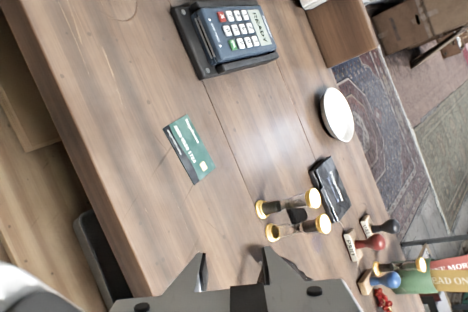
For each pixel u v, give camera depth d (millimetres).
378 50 4138
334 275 768
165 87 567
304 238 725
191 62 617
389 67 4271
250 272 602
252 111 703
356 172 943
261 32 707
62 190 857
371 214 947
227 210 598
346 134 917
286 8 887
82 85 472
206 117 614
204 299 169
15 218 777
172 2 621
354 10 887
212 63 622
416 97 4721
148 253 482
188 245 529
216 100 641
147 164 513
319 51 956
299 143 791
